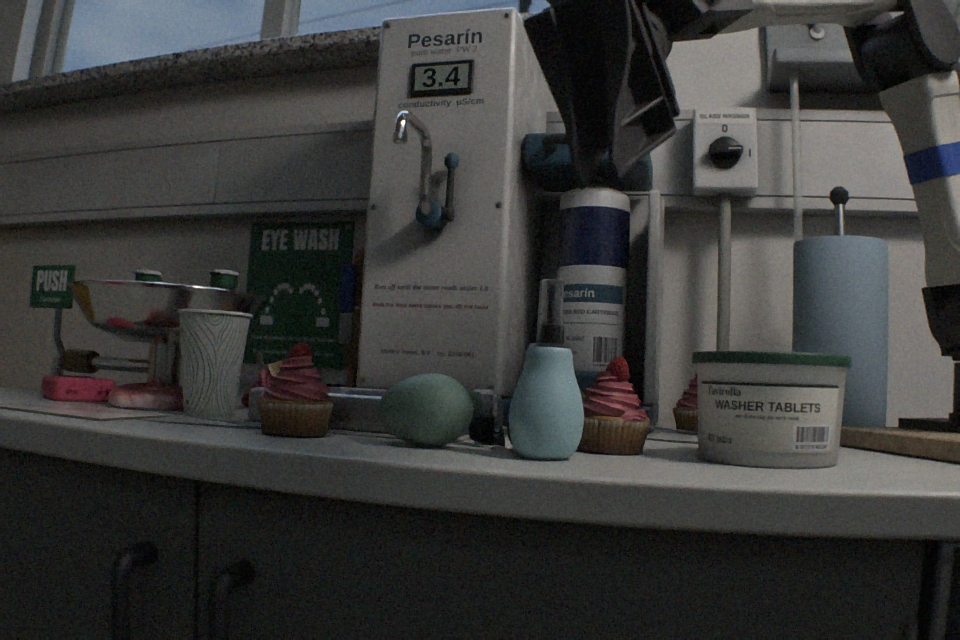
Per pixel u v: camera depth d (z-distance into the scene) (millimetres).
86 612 593
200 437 564
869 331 823
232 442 547
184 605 567
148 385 838
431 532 519
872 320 825
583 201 933
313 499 544
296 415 612
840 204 886
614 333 923
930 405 1001
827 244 844
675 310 1111
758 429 537
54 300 965
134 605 580
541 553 498
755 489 438
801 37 1071
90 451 567
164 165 1322
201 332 749
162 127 1387
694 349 1099
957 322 641
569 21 468
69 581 600
